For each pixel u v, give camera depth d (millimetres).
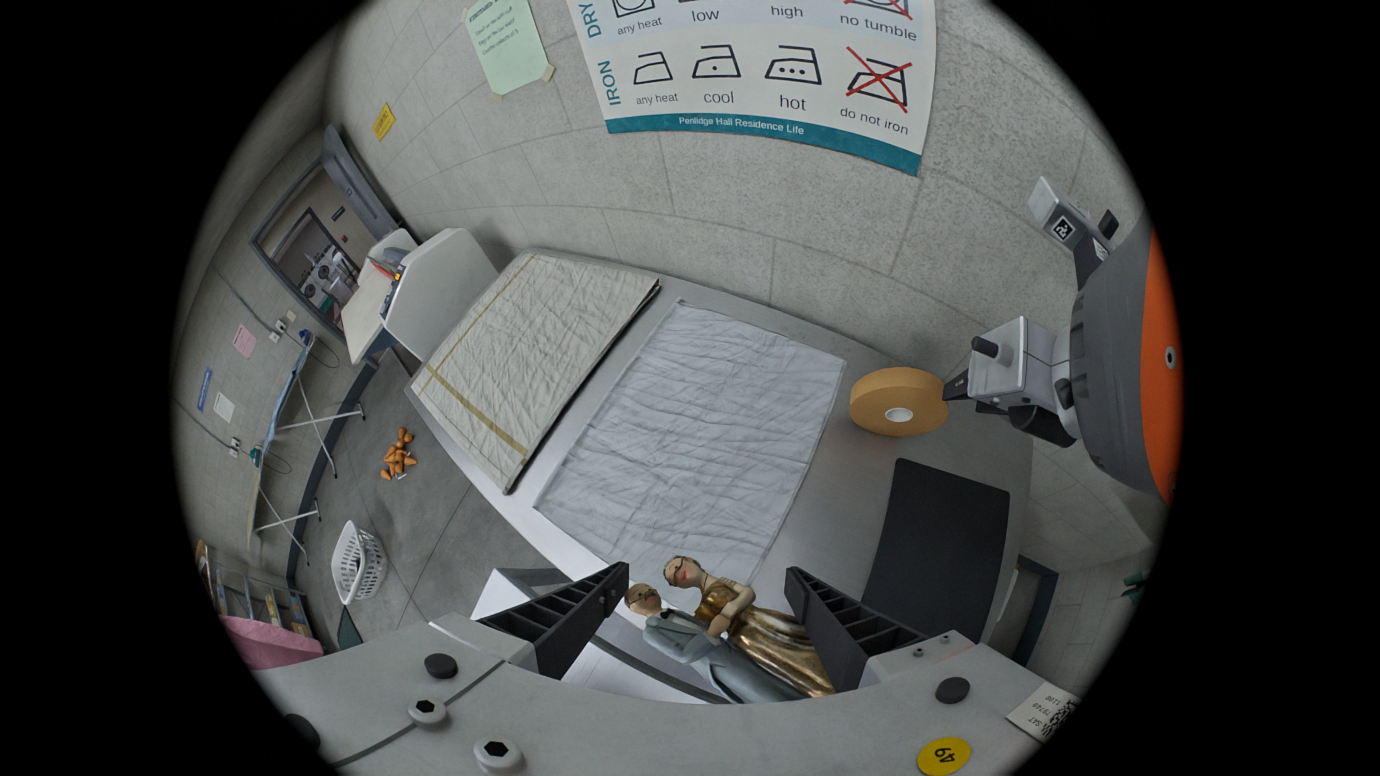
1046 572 588
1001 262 240
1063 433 79
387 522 1430
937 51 82
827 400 488
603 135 436
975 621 251
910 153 224
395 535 1379
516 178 644
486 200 801
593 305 676
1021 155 109
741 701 81
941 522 354
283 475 1273
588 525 456
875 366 504
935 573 320
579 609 80
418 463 1604
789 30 159
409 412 1833
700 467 473
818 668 75
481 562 1259
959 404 436
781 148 329
